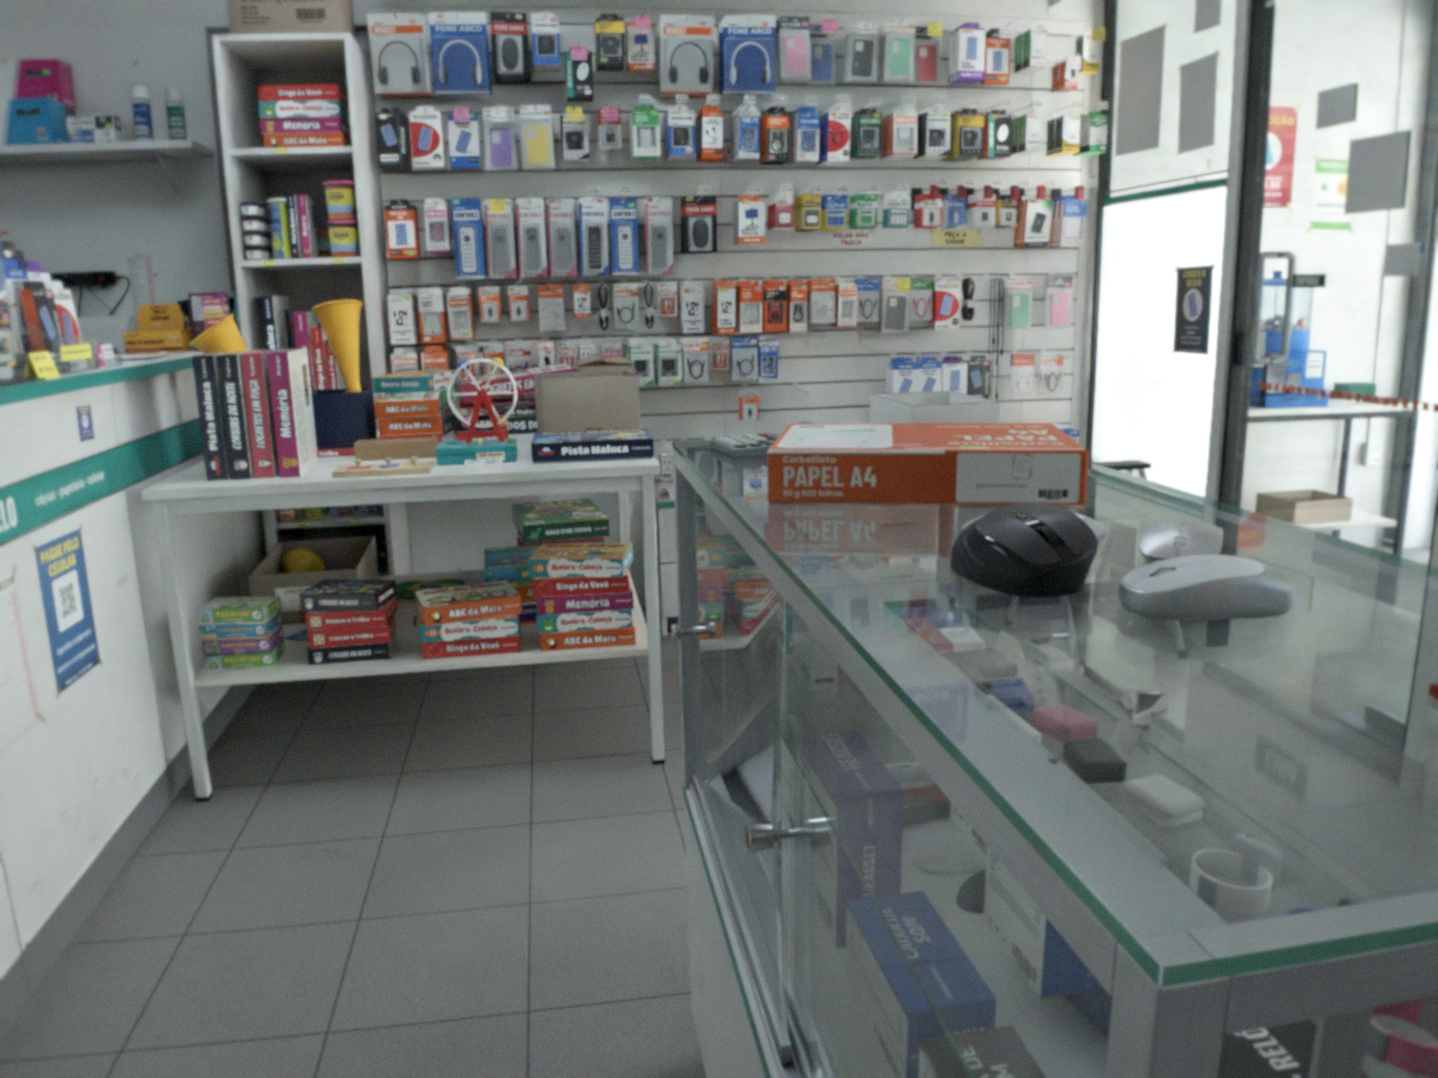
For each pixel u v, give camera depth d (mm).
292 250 3277
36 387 1936
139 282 3700
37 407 1976
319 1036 1717
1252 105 3114
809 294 3876
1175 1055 311
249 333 3318
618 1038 1707
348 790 2617
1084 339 4183
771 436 1364
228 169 3180
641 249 3826
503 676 3405
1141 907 347
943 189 3941
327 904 2110
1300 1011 316
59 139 3381
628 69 3579
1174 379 3641
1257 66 3090
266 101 3175
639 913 2065
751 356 3845
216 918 2062
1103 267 4061
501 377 3205
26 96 3396
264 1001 1807
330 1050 1684
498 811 2496
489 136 3526
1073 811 414
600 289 3718
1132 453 3942
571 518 3204
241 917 2065
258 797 2584
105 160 3596
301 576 2921
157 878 2211
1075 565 671
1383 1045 605
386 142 3442
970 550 720
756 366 3853
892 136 3690
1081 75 3942
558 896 2130
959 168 3958
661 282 3863
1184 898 351
